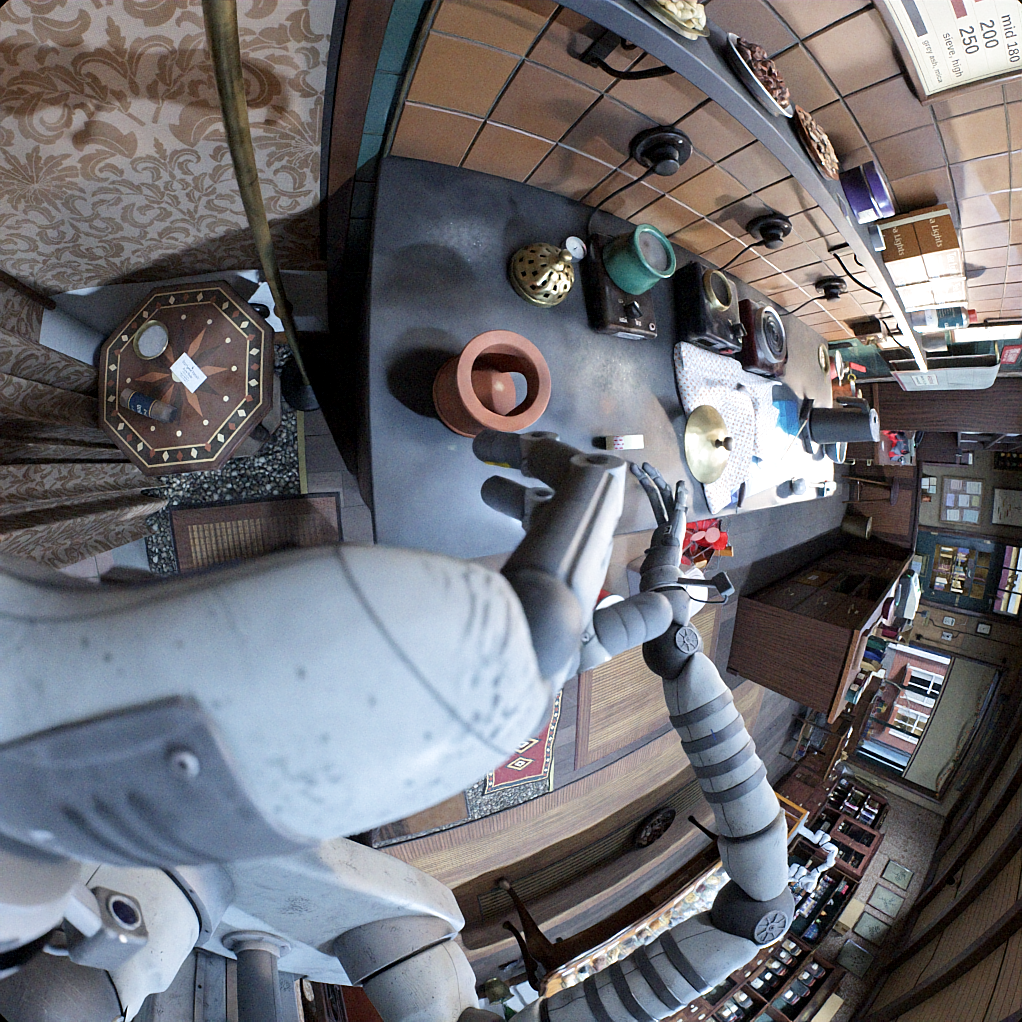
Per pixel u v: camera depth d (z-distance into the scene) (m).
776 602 2.165
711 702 0.351
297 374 1.055
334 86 0.227
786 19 0.102
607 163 0.382
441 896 0.366
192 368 0.531
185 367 0.524
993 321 0.435
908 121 0.140
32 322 0.327
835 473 3.185
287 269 0.621
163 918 0.113
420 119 0.290
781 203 0.388
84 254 0.310
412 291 0.396
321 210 0.459
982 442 1.718
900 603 2.311
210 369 0.549
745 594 2.421
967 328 0.510
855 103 0.159
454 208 0.400
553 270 0.421
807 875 2.368
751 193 0.388
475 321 0.436
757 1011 1.142
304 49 0.166
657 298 0.568
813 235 0.443
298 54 0.170
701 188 0.403
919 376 0.886
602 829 2.096
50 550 0.424
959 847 1.398
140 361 0.476
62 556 0.453
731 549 1.957
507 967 1.953
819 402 0.928
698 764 0.339
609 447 0.518
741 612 2.345
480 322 0.439
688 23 0.103
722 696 0.356
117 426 0.471
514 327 0.460
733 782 0.305
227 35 0.073
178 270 0.486
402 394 0.409
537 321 0.473
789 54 0.139
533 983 1.321
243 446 0.903
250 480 1.060
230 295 0.542
